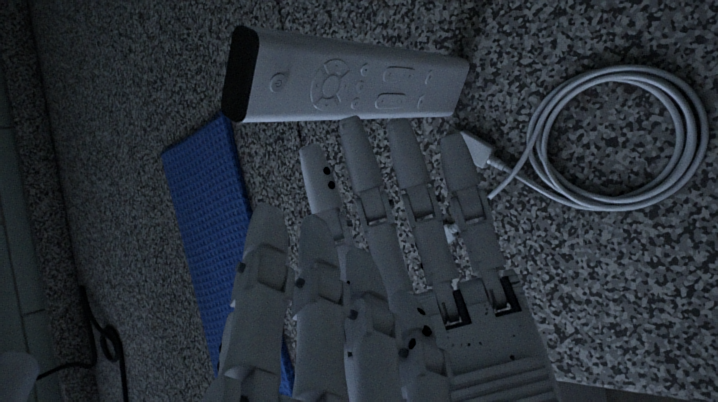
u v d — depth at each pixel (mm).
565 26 291
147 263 677
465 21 332
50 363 831
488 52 324
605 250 293
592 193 289
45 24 800
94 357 835
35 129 827
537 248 320
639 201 275
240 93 213
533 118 307
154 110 611
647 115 270
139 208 671
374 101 275
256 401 113
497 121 326
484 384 182
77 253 839
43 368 823
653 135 270
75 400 834
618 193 285
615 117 281
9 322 795
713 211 257
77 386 838
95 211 767
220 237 545
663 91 264
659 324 280
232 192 518
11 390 111
